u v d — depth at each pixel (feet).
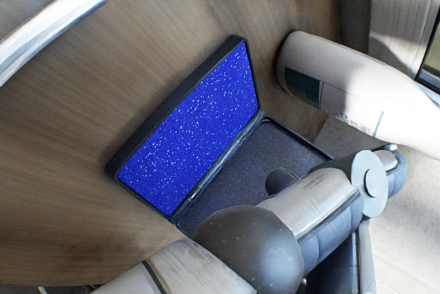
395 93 0.527
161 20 0.376
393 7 0.681
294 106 0.994
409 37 0.745
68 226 0.410
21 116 0.269
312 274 0.274
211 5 0.438
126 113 0.415
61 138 0.336
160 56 0.413
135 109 0.426
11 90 0.243
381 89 0.543
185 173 0.578
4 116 0.248
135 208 0.543
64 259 0.429
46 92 0.286
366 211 0.177
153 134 0.449
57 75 0.289
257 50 0.622
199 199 0.655
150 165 0.478
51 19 0.218
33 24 0.205
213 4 0.440
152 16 0.360
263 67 0.682
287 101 0.916
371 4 0.745
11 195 0.294
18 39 0.198
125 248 0.576
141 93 0.420
